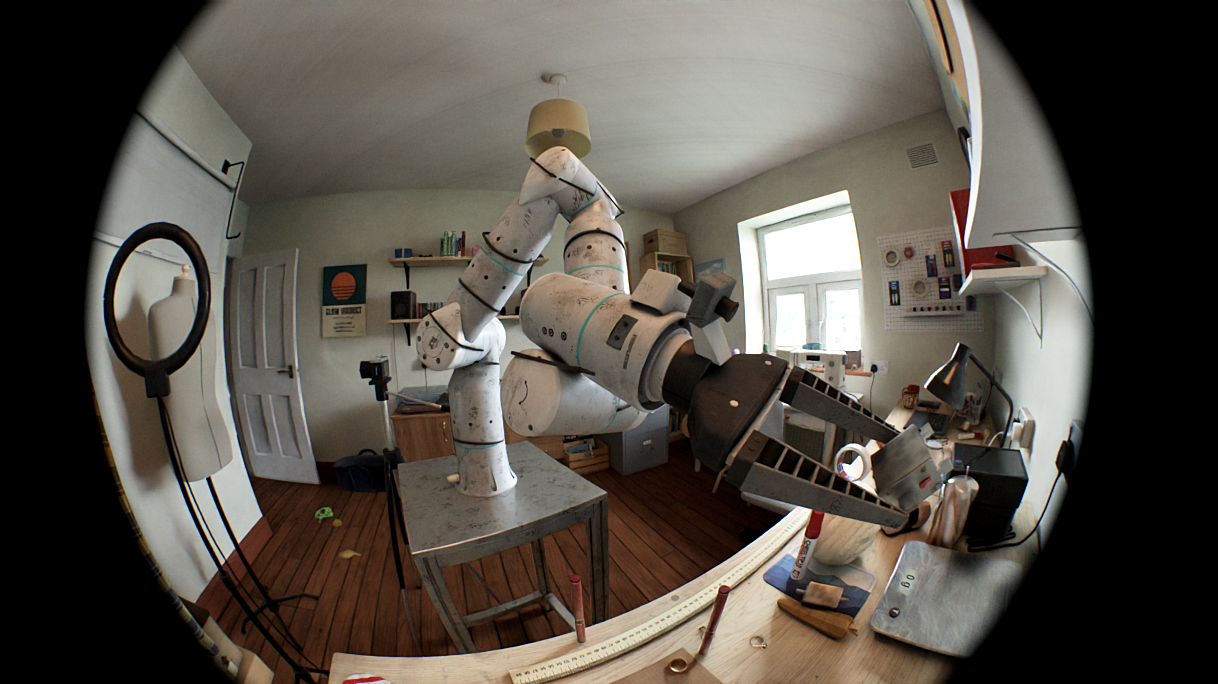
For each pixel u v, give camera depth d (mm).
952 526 158
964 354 338
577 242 469
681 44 927
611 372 254
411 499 547
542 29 851
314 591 668
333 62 671
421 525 459
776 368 221
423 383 2264
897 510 93
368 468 1770
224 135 556
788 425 1965
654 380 243
